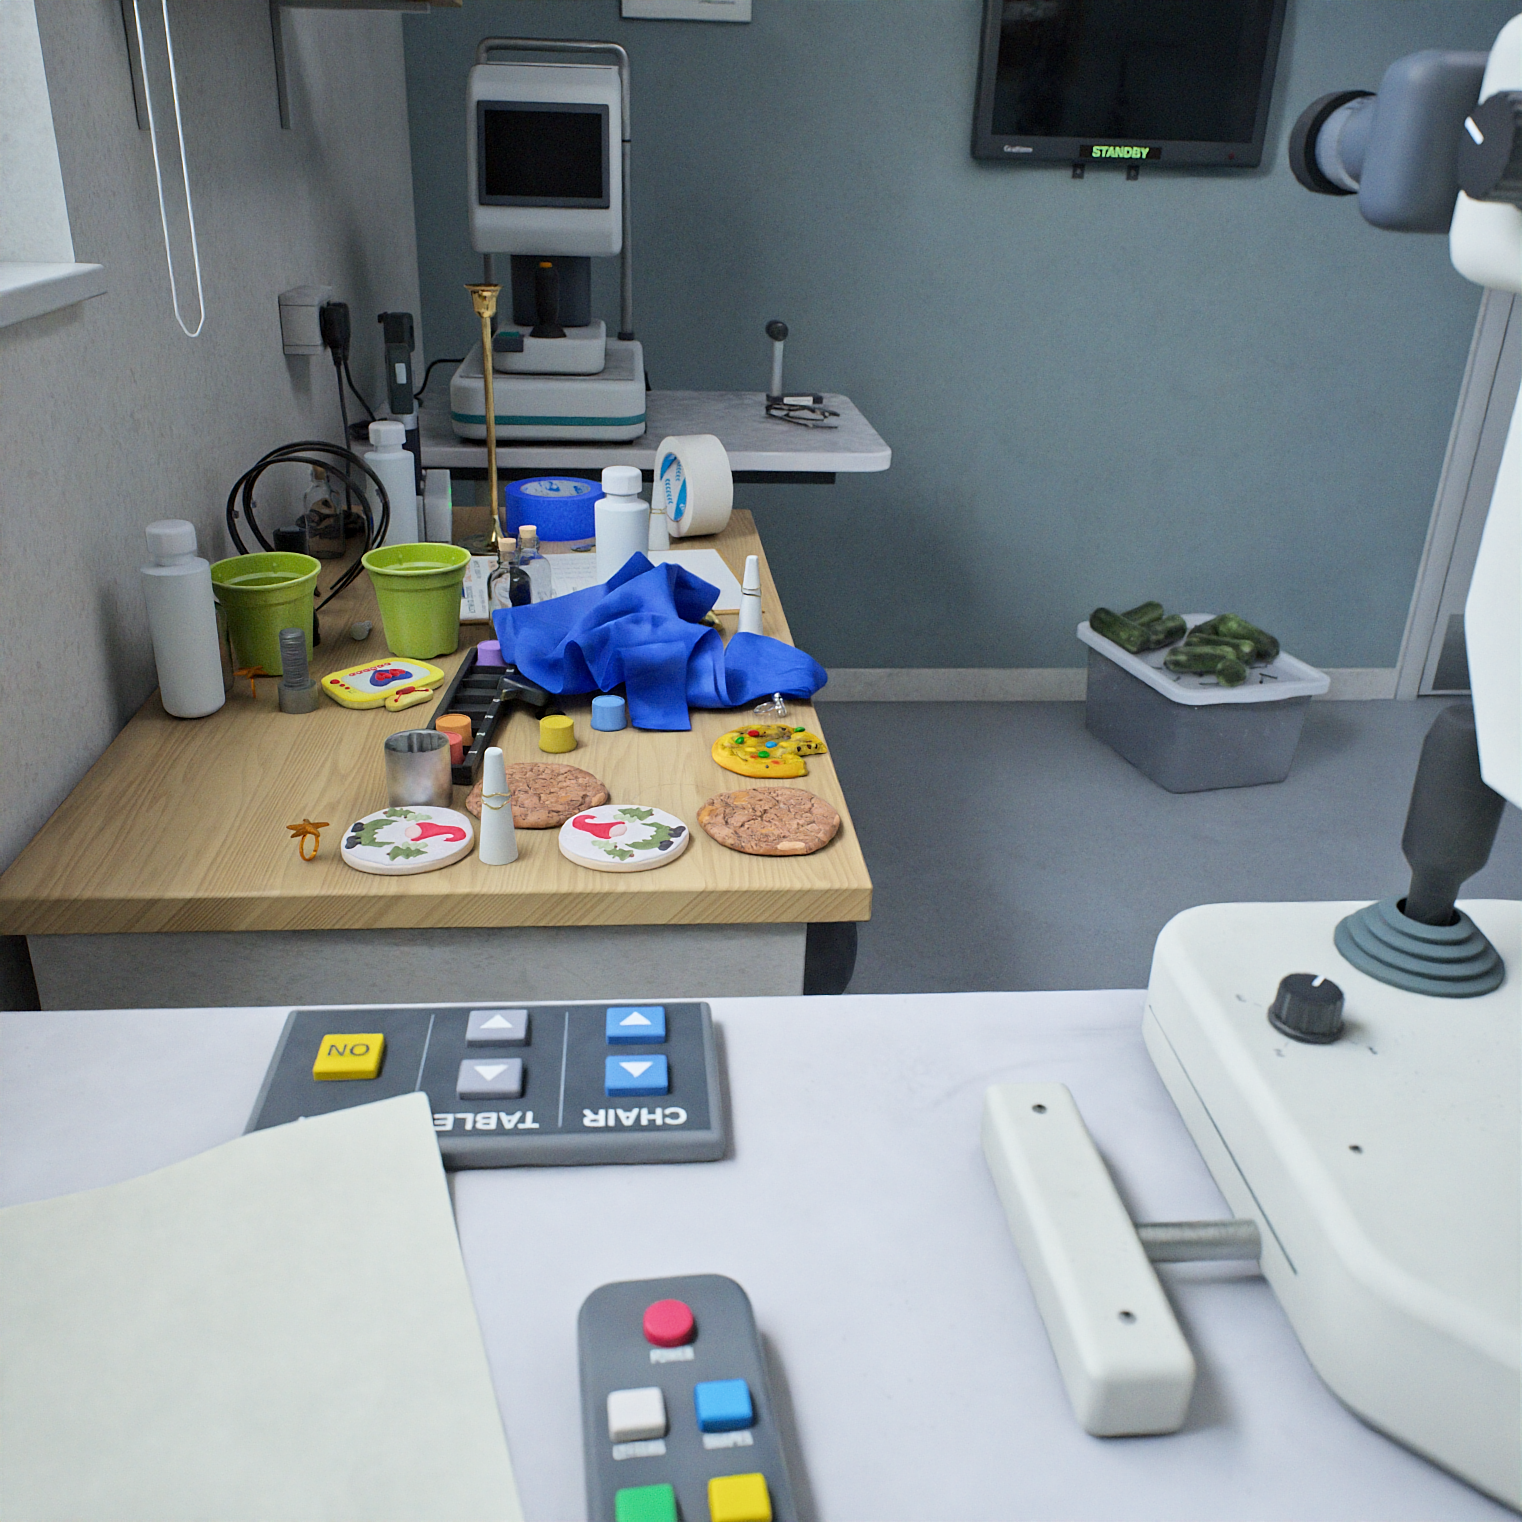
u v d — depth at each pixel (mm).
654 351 2852
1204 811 2723
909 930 2283
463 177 2690
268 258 1601
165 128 1245
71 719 1026
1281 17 2619
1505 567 478
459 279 2766
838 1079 581
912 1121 558
